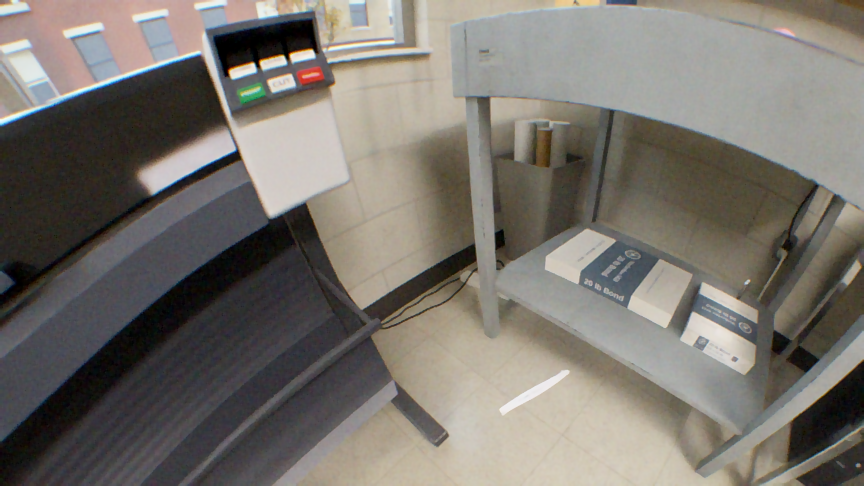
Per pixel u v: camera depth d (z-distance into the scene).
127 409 0.220
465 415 0.861
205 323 0.322
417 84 0.655
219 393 0.379
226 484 0.248
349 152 0.642
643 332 0.783
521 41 0.332
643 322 0.809
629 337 0.767
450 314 1.132
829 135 0.193
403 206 0.903
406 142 0.763
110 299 0.139
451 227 1.139
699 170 0.894
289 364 0.489
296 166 0.286
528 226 1.161
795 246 0.816
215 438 0.379
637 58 0.273
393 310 1.118
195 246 0.220
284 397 0.284
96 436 0.171
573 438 0.833
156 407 0.269
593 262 0.895
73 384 0.134
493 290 0.901
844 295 0.693
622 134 0.981
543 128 0.911
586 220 1.208
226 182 0.220
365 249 0.875
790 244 0.779
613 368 1.003
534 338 1.072
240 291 0.361
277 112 0.220
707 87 0.252
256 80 0.170
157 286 0.192
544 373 0.975
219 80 0.140
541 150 0.942
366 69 0.515
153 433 0.269
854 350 0.315
